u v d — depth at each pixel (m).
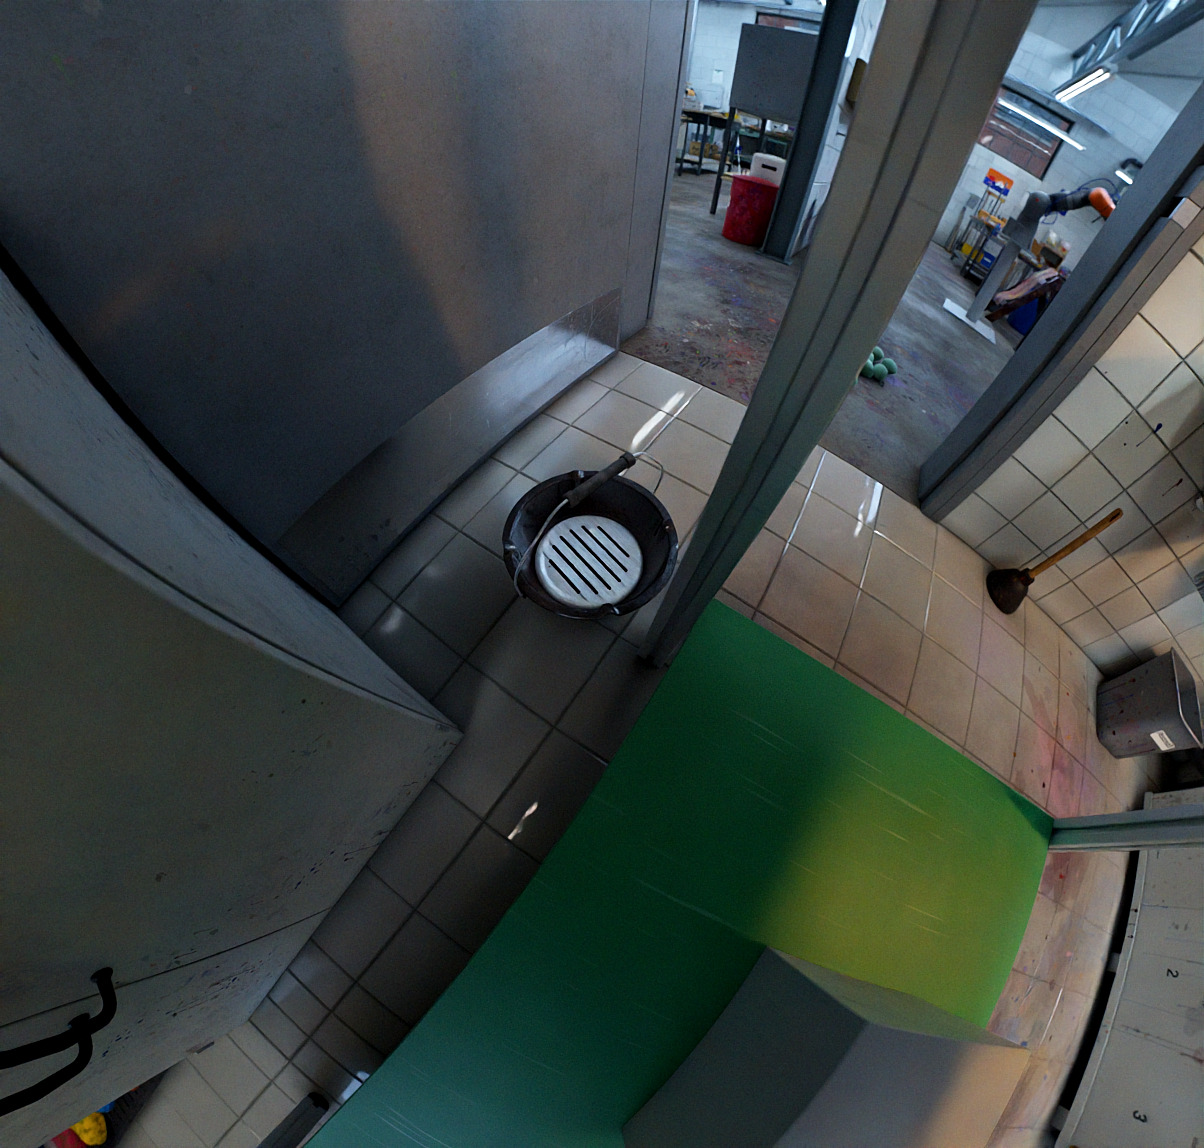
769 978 0.263
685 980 0.293
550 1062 0.244
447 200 0.397
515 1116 0.203
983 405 0.675
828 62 0.679
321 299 0.362
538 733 0.633
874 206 0.098
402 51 0.178
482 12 0.178
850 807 0.373
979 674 0.685
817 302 0.144
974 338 1.702
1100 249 0.223
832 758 0.400
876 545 0.830
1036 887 0.284
